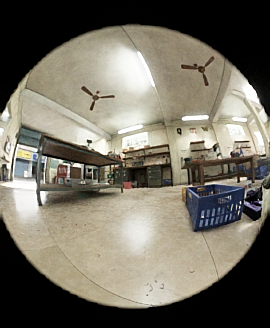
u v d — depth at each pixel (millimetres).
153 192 1958
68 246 183
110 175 4173
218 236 165
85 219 510
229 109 1616
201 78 1059
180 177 3222
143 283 75
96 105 2537
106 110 2914
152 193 1823
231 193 229
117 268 138
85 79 1321
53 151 1041
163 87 1622
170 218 531
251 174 489
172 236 311
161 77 1298
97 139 5365
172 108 2801
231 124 2108
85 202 1005
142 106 2837
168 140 3620
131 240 320
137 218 601
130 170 3809
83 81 1366
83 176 2354
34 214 275
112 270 126
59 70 599
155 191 2099
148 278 93
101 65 1013
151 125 4057
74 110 2460
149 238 329
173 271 102
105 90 1939
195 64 668
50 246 124
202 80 1113
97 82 1560
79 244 226
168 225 435
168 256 181
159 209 770
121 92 2118
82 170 2356
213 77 774
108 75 1397
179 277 69
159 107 2841
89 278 67
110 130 4480
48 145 802
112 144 4918
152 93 2170
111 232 389
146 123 4000
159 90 1752
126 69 1269
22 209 212
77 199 1109
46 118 2151
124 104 2700
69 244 199
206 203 298
